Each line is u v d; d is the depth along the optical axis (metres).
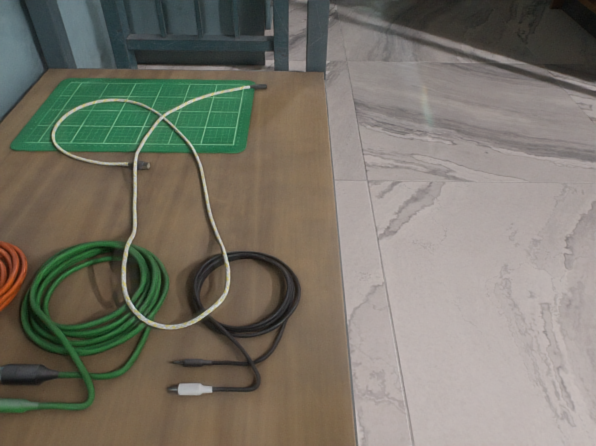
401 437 0.623
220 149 0.735
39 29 0.895
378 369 0.695
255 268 0.558
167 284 0.528
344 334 0.492
